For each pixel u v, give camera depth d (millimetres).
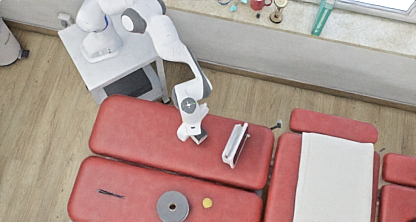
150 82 2752
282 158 2259
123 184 2198
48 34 3216
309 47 2603
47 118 3000
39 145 2934
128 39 2383
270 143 2295
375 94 2960
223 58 2974
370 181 2183
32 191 2827
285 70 2933
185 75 3125
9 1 2911
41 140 2946
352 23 2444
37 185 2841
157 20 1803
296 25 2435
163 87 2753
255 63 2937
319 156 2239
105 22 2106
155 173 2230
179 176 2237
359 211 2145
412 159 2251
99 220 2141
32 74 3113
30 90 3070
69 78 3106
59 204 2801
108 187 2193
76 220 2154
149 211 2154
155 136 2286
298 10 2469
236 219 2148
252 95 3078
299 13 2462
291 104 3059
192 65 1914
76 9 2809
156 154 2257
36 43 3199
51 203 2802
